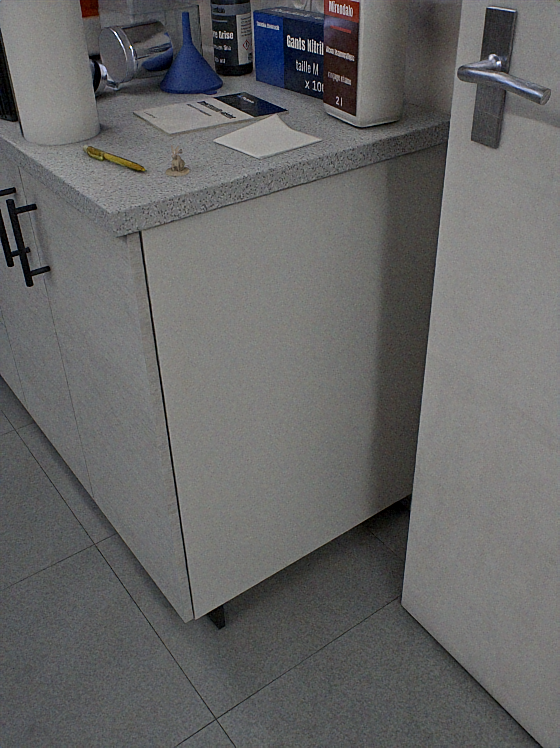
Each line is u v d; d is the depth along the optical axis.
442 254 1.028
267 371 1.178
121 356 1.106
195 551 1.270
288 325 1.159
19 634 1.436
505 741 1.239
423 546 1.320
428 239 1.267
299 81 1.302
